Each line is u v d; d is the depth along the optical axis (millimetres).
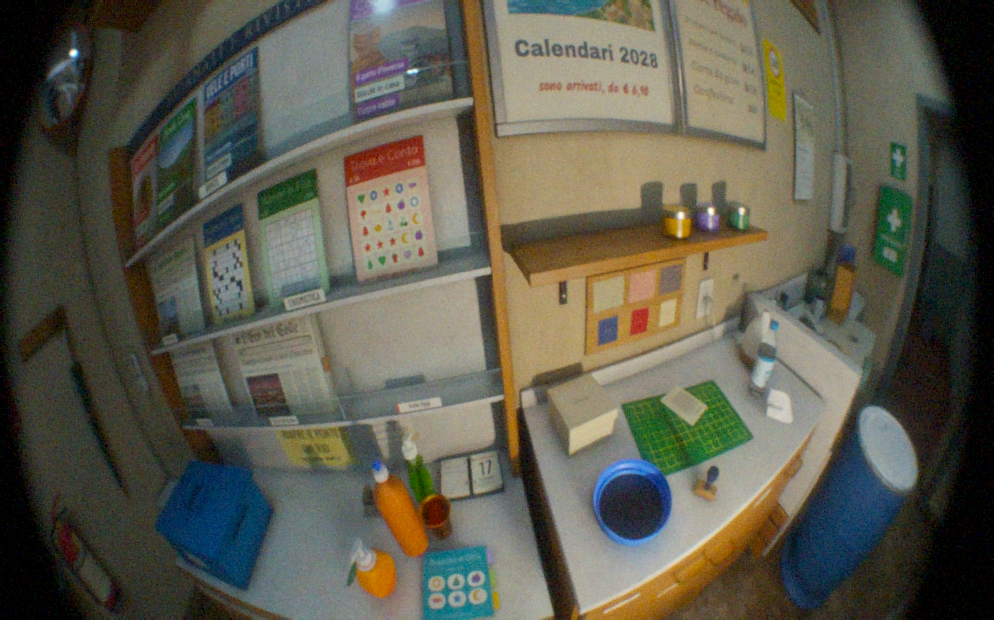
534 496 780
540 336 768
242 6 361
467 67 482
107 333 473
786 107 630
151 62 281
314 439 756
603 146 632
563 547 463
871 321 681
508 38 522
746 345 710
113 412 452
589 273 516
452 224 624
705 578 606
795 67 567
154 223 417
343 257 608
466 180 599
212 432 702
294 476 773
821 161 735
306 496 711
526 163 625
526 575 518
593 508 519
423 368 725
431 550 592
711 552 457
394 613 450
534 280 505
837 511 352
